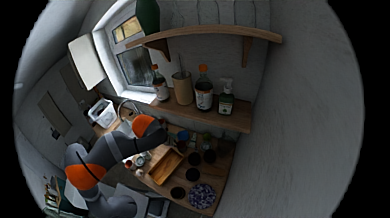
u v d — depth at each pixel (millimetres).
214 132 822
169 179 656
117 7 389
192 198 536
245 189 235
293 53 113
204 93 398
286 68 155
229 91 365
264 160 201
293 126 117
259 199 132
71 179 125
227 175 624
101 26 592
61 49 547
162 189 600
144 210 537
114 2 302
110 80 1053
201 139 879
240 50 353
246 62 347
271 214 68
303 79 93
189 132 948
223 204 378
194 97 573
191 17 329
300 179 56
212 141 850
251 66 376
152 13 263
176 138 917
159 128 435
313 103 68
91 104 1736
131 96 1153
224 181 596
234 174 472
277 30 164
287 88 154
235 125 405
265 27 229
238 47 348
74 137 1581
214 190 550
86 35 533
